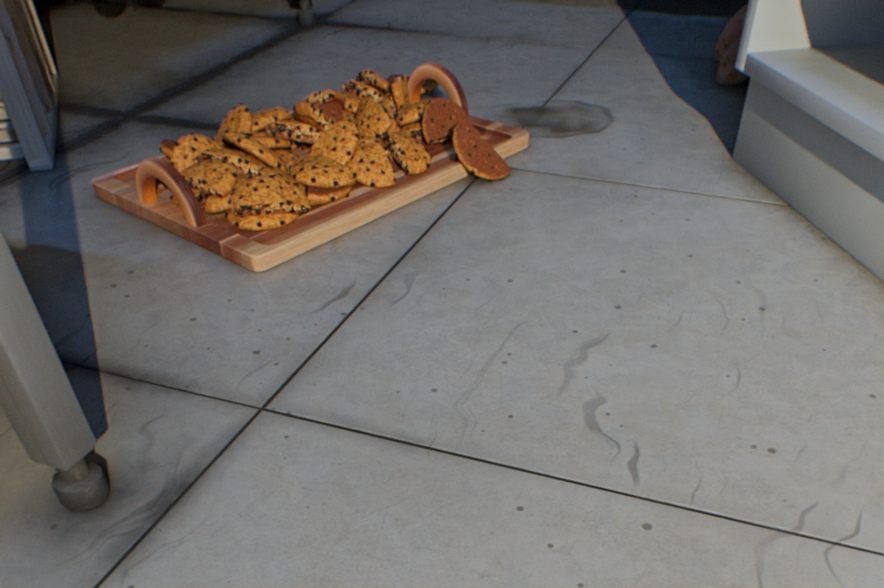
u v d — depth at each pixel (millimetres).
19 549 585
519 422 685
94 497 606
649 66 1389
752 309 813
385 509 611
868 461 645
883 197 828
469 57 1436
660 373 735
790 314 806
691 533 590
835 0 954
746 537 587
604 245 916
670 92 1291
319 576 564
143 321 808
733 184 1033
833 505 610
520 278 863
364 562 573
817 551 576
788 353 756
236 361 755
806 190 948
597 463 647
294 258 900
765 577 559
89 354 766
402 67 1398
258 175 981
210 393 719
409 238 932
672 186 1030
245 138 975
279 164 994
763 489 623
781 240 921
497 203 999
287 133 1023
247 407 705
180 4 1732
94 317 814
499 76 1357
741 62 989
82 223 969
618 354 758
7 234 950
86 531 597
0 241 476
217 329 796
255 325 800
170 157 1035
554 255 900
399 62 1419
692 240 923
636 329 789
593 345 769
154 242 932
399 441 671
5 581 563
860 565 566
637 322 798
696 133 1162
